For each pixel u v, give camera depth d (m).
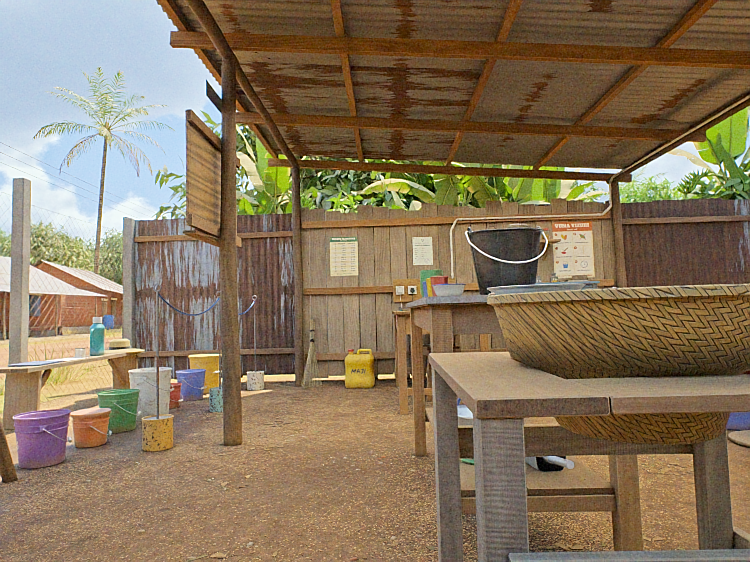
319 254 5.731
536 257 2.053
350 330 5.670
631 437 0.787
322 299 5.700
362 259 5.714
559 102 4.228
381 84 4.057
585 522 1.863
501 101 4.304
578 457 2.665
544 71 3.709
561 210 5.675
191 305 6.192
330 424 3.625
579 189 10.560
